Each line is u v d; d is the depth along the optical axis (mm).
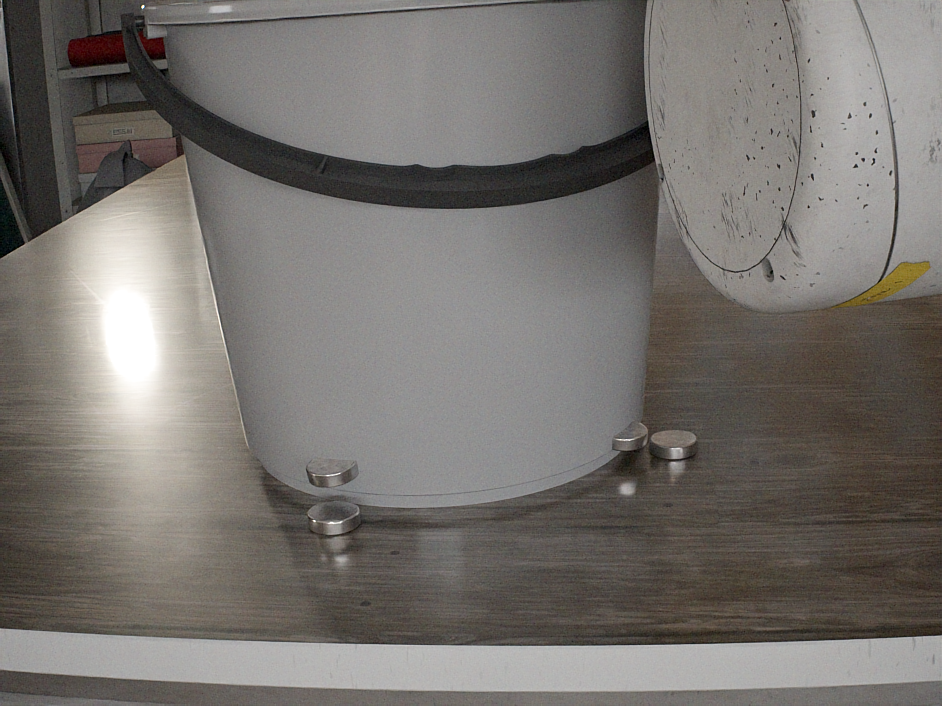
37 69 3701
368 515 631
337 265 587
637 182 625
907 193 393
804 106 386
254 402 657
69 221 1373
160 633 528
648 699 523
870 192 389
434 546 596
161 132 3491
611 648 505
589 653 507
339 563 584
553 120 573
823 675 500
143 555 598
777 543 578
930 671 496
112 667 533
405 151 561
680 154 486
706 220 472
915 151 386
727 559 567
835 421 711
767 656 500
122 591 564
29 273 1155
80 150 3518
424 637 518
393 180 554
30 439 750
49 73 3403
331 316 599
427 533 609
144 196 1478
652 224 657
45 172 3779
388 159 562
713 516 608
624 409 670
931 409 719
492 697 529
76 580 575
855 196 389
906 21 377
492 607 539
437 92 551
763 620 514
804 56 381
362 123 557
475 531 608
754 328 878
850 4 374
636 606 533
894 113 379
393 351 599
